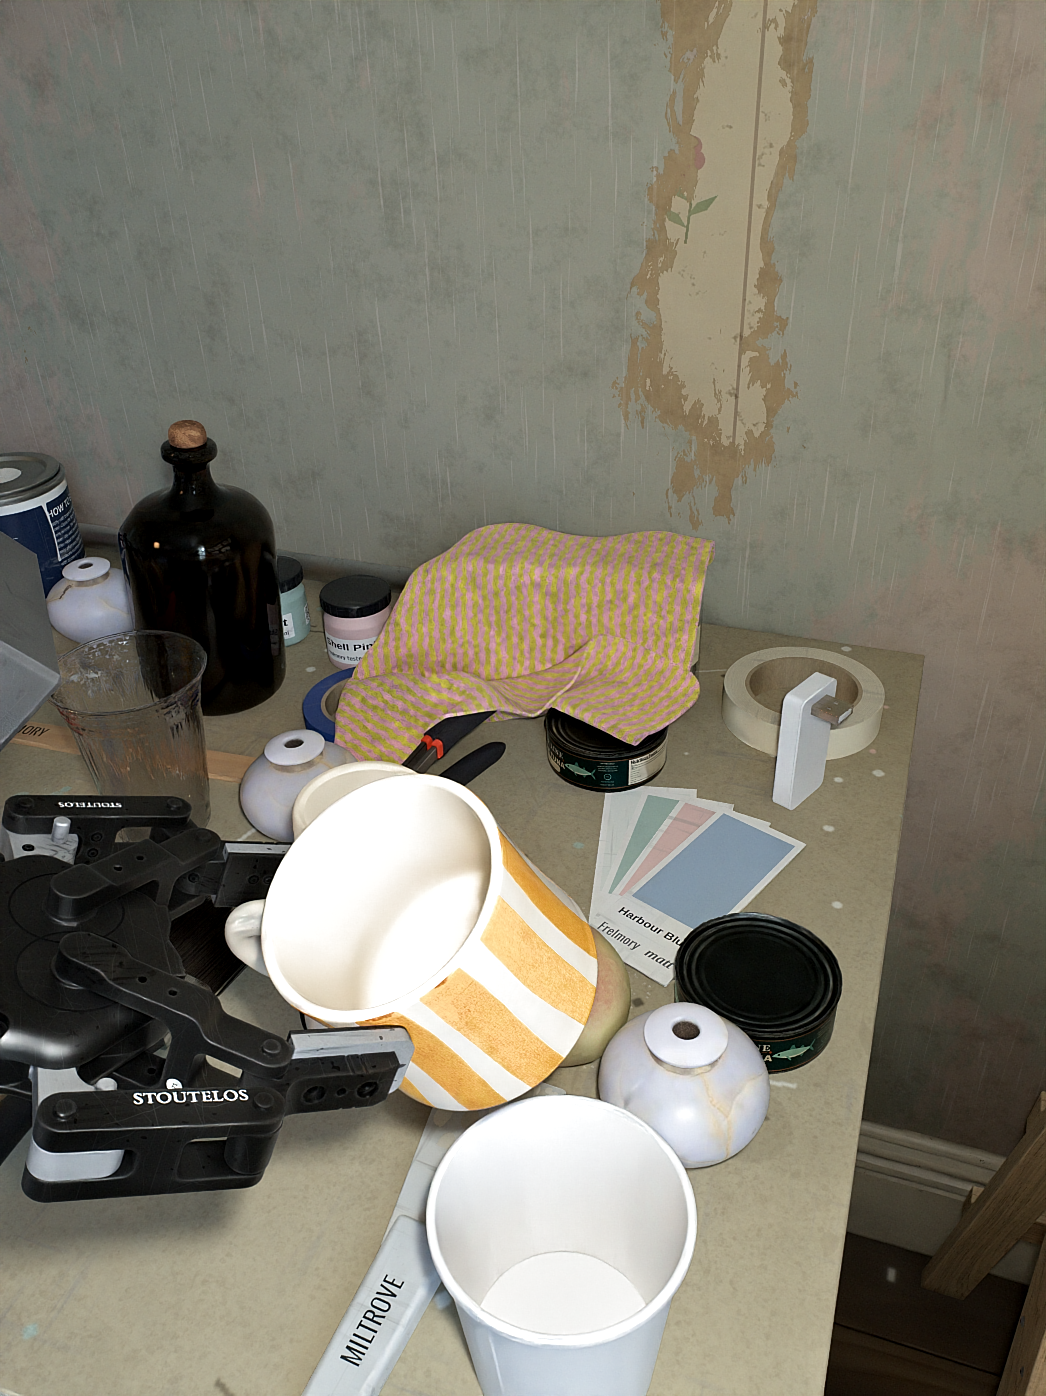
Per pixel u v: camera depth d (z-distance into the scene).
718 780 0.786
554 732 0.785
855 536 0.916
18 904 0.325
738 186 0.809
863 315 0.826
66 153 0.979
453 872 0.428
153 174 0.961
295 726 0.859
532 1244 0.490
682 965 0.601
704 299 0.859
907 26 0.726
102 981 0.302
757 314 0.851
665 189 0.827
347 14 0.839
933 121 0.748
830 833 0.735
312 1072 0.312
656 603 0.807
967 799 1.007
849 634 0.963
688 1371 0.460
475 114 0.845
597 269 0.874
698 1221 0.514
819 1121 0.556
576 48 0.799
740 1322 0.476
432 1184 0.423
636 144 0.818
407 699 0.798
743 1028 0.565
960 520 0.880
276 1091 0.295
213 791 0.794
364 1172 0.541
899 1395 1.197
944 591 0.914
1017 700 0.942
